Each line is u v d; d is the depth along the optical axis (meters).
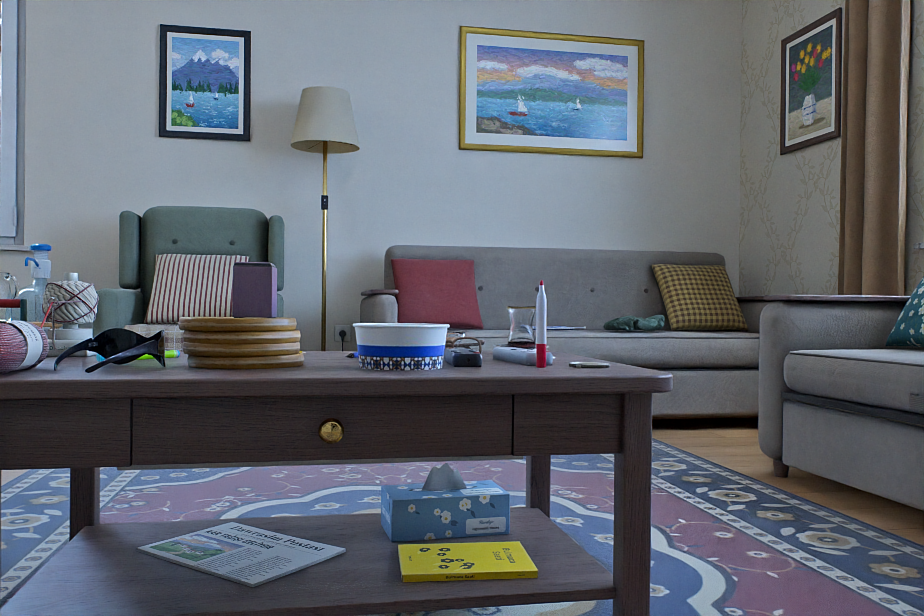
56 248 3.834
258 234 3.775
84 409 1.018
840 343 2.522
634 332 3.678
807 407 2.350
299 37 4.048
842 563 1.679
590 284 4.095
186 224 3.701
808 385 2.316
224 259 3.643
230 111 3.976
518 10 4.267
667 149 4.436
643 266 4.154
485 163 4.237
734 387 3.516
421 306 3.674
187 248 3.698
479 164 4.231
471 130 4.212
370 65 4.118
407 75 4.155
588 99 4.335
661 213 4.431
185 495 2.218
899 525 1.990
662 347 3.439
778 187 4.146
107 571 1.216
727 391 3.510
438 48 4.185
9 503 2.109
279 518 1.528
